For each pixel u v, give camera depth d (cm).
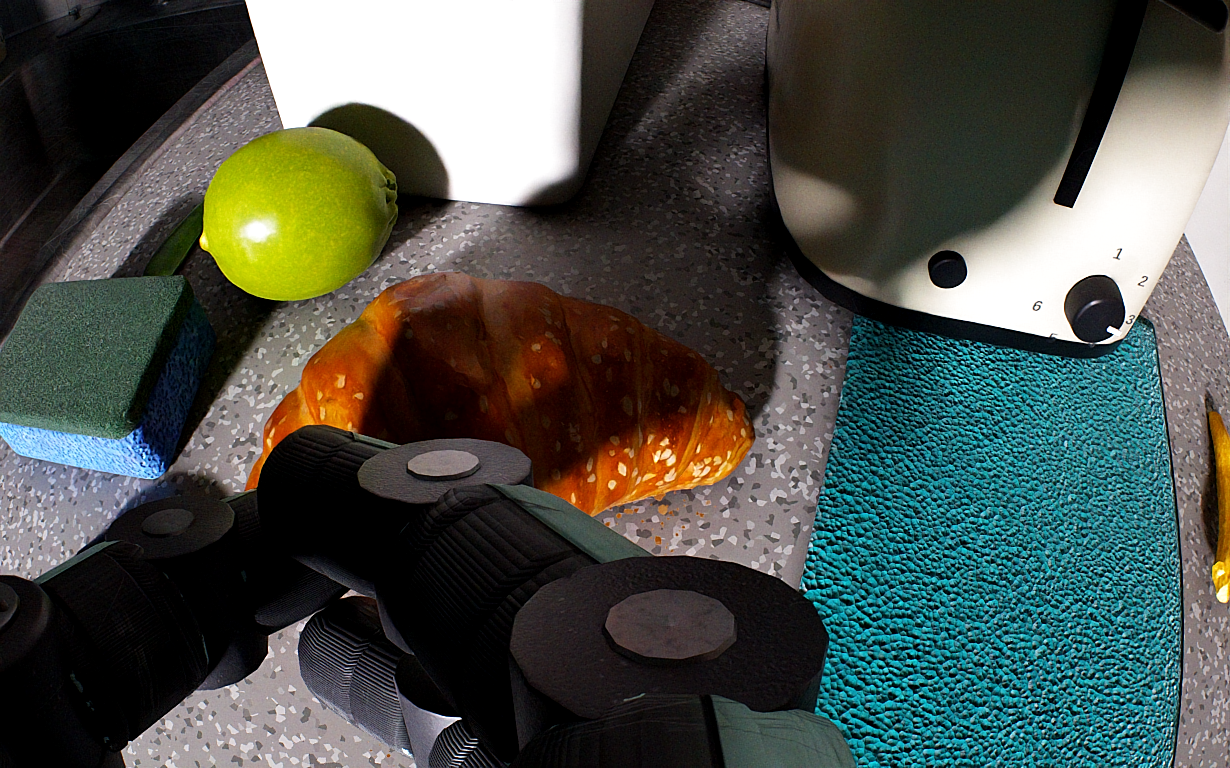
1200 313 24.9
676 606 5.0
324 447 8.9
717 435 18.4
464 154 25.1
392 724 8.6
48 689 5.2
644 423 17.4
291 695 15.4
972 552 17.8
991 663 15.6
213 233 20.0
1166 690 14.1
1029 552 17.7
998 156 16.7
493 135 24.2
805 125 21.0
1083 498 18.7
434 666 5.9
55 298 20.0
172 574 8.0
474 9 20.0
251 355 22.5
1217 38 11.1
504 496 7.2
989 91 15.3
